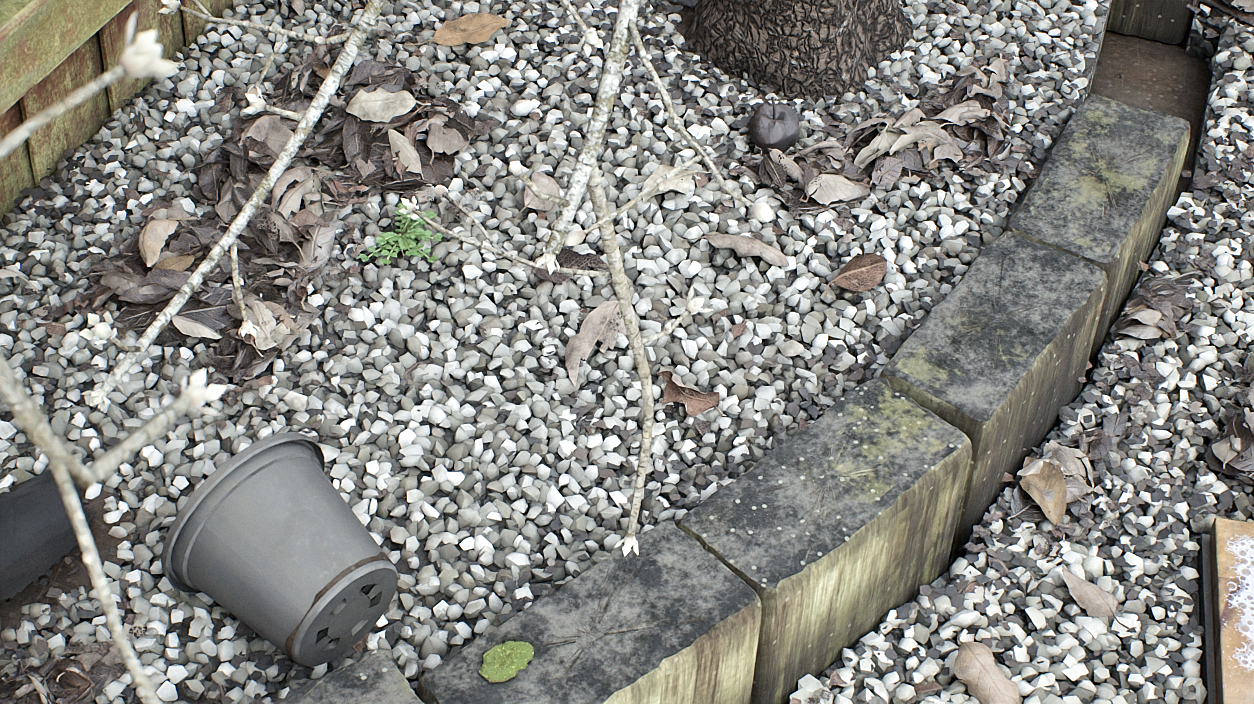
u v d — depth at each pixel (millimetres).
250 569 1358
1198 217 1806
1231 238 1796
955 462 1480
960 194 1729
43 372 1569
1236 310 1734
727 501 1441
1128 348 1705
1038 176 1729
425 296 1632
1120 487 1606
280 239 1646
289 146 1231
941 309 1593
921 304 1641
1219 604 1509
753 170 1737
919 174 1740
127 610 1438
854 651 1507
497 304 1641
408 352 1596
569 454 1534
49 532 1467
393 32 1837
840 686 1485
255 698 1386
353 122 1730
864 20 1805
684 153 1751
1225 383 1683
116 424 1540
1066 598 1536
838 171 1727
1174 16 2012
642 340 1234
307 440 1409
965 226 1705
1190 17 2068
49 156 1722
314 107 1233
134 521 1483
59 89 1709
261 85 1792
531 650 1325
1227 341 1713
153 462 1517
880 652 1495
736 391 1578
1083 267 1628
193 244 1648
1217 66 1956
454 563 1466
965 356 1560
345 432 1540
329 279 1640
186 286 1204
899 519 1464
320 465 1428
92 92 514
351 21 1855
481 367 1590
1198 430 1640
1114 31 2044
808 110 1792
